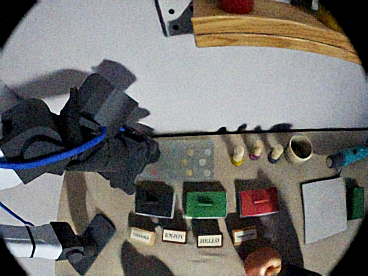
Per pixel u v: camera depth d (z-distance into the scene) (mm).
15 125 115
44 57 254
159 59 285
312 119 388
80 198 455
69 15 187
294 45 98
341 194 302
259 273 234
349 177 318
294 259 277
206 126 465
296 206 337
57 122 182
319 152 378
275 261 238
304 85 293
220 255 328
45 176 467
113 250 371
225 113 410
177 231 346
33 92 343
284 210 341
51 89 342
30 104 139
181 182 426
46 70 286
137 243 373
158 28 229
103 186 460
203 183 415
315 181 349
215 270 313
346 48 79
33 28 185
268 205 339
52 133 136
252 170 404
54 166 149
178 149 468
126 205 423
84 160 188
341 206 288
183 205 399
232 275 299
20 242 167
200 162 421
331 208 297
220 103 380
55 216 480
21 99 362
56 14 177
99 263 357
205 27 100
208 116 426
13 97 333
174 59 284
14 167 105
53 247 225
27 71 276
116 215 415
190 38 244
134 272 338
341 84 256
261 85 317
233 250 328
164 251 355
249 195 360
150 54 275
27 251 178
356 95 264
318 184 336
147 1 186
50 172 148
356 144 348
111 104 184
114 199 436
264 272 233
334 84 264
